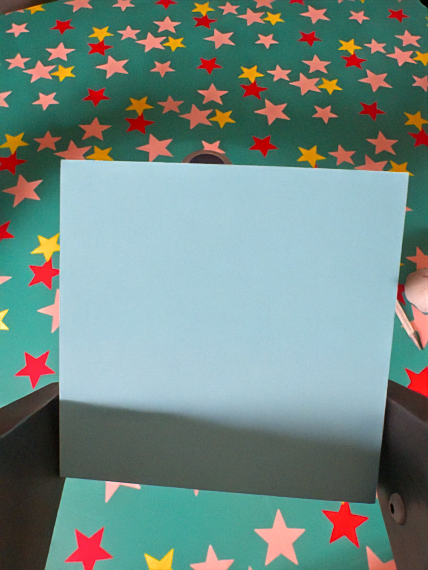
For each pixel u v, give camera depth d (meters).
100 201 0.094
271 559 0.378
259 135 0.603
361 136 0.609
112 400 0.099
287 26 0.716
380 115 0.629
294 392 0.096
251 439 0.098
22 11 0.713
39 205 0.539
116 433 0.100
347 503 0.400
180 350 0.096
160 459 0.100
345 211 0.090
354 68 0.674
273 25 0.716
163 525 0.388
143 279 0.095
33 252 0.508
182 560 0.376
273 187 0.090
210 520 0.391
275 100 0.635
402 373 0.457
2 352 0.454
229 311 0.094
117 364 0.098
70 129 0.597
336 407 0.095
